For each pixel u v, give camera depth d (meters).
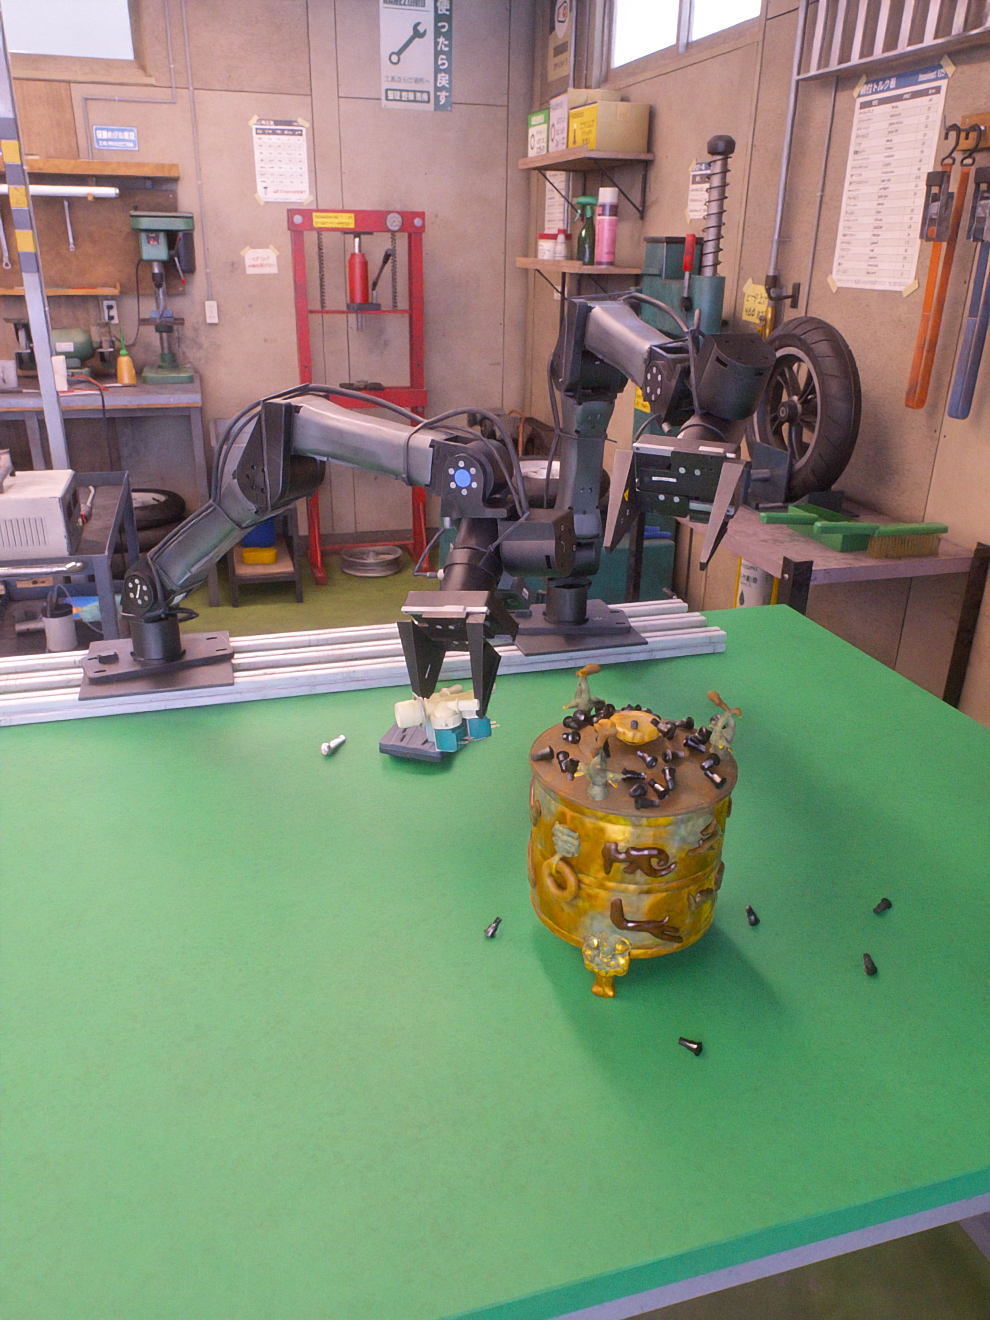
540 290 4.304
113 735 1.195
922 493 2.103
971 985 0.814
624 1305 0.615
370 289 4.291
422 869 0.951
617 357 1.146
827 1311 1.397
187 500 4.421
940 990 0.808
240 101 3.888
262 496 1.089
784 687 1.357
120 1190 0.626
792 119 2.371
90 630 2.525
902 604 2.199
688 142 2.930
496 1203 0.622
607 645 1.393
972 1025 0.772
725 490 0.900
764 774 1.133
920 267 2.045
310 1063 0.725
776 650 1.481
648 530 3.074
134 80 3.763
